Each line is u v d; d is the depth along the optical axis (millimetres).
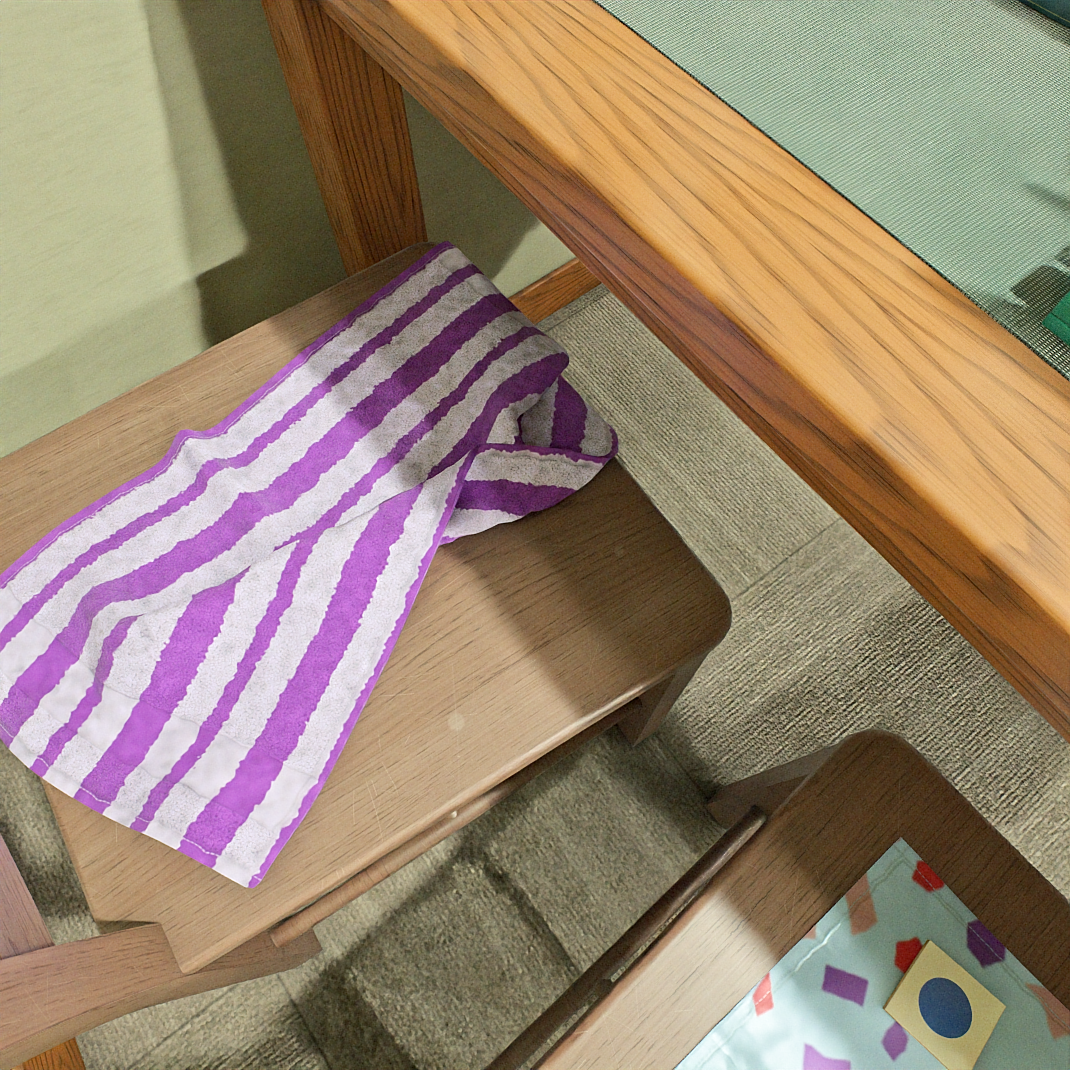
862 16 327
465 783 485
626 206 285
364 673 510
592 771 926
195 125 648
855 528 354
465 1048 813
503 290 1094
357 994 834
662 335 395
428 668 515
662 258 279
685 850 891
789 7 329
